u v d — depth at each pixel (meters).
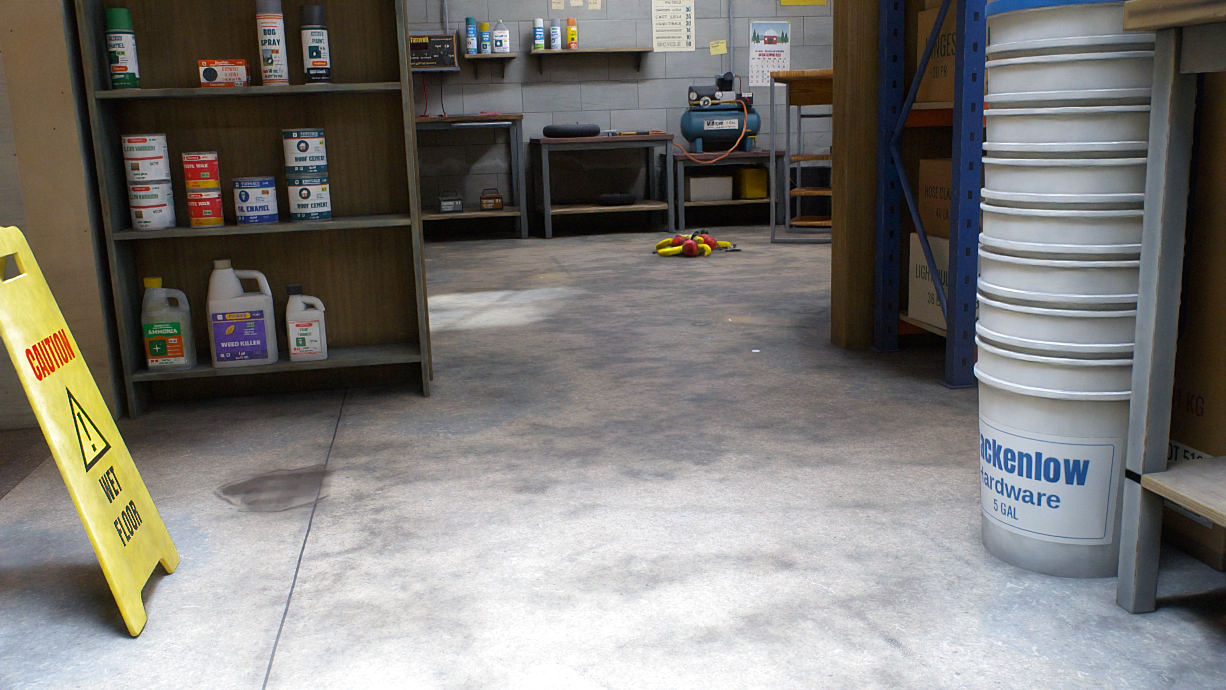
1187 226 1.690
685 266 5.353
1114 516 1.648
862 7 3.146
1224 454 1.649
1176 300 1.459
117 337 2.857
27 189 2.643
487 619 1.608
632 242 6.474
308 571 1.804
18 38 2.572
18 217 2.653
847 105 3.198
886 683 1.389
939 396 2.771
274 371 2.856
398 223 2.838
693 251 5.680
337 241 3.002
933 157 3.282
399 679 1.441
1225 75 1.588
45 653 1.544
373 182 2.988
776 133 7.585
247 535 1.974
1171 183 1.422
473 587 1.721
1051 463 1.645
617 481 2.203
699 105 7.173
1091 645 1.468
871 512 1.985
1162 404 1.489
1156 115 1.425
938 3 2.945
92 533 1.550
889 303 3.277
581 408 2.772
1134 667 1.406
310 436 2.600
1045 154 1.560
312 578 1.775
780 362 3.212
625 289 4.691
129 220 2.876
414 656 1.502
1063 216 1.555
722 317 3.962
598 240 6.644
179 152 2.878
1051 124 1.544
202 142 2.884
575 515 2.021
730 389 2.914
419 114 7.107
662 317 4.002
